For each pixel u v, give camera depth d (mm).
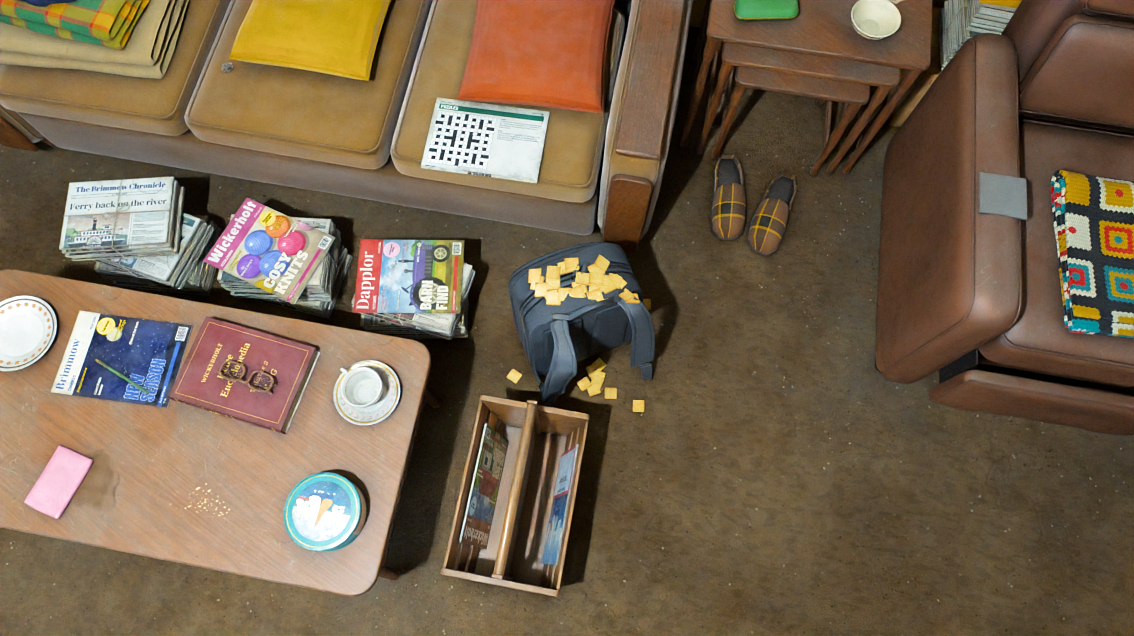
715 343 2175
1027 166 1842
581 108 1885
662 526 2008
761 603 1946
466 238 2283
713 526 2008
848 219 2305
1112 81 1730
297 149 1946
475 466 1812
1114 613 1939
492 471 1927
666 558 1982
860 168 2363
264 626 1926
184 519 1576
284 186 2340
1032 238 1780
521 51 1881
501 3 1926
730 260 2260
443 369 2149
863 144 2202
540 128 1911
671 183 2345
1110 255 1729
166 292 2224
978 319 1598
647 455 2070
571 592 1954
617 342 2095
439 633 1922
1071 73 1741
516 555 1943
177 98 1972
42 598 1948
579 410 2110
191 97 1975
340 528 1506
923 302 1789
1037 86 1793
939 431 2092
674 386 2133
